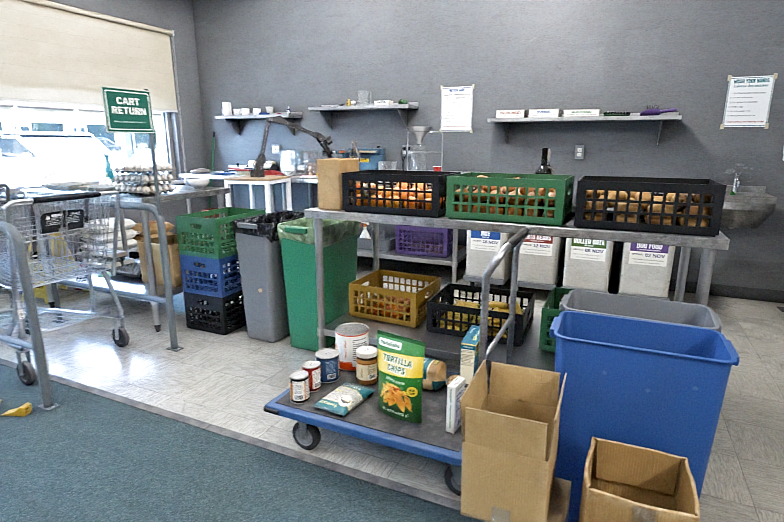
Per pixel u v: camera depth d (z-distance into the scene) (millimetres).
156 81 5276
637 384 1426
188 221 3103
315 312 2879
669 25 3784
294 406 1950
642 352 1398
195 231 3097
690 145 3893
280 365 2776
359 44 4874
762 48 3580
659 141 3976
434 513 1675
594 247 3616
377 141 5016
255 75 5464
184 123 5685
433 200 2226
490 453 1270
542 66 4220
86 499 1737
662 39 3822
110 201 2937
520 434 1217
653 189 1849
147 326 3355
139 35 5048
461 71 4515
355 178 2370
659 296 3520
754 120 3687
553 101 4243
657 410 1422
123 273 3608
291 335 2996
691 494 1214
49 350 2969
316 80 5159
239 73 5548
